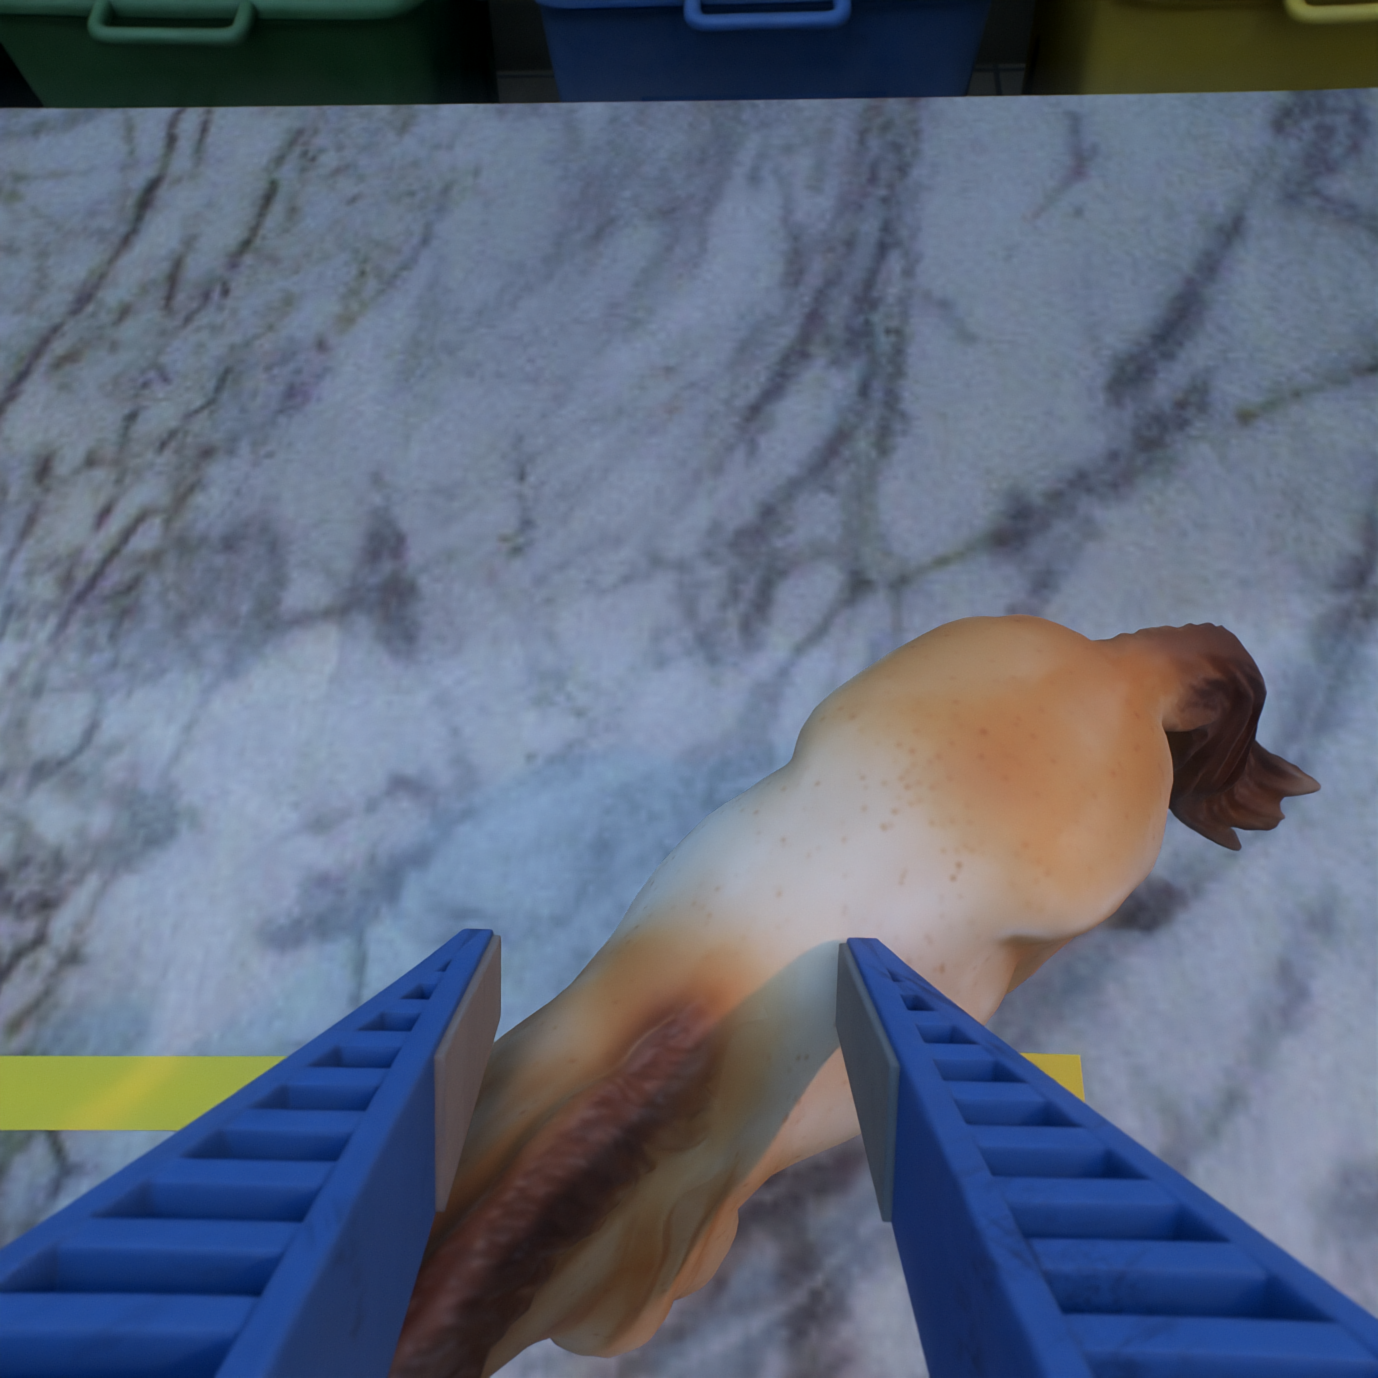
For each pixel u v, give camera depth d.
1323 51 0.975
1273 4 0.940
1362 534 0.333
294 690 0.322
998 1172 0.105
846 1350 0.249
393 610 0.332
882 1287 0.254
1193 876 0.291
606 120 0.418
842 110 0.416
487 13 1.247
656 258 0.388
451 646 0.327
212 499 0.351
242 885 0.298
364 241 0.396
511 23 1.477
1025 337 0.368
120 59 1.009
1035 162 0.401
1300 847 0.294
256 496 0.351
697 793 0.305
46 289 0.391
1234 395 0.355
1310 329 0.366
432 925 0.292
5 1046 0.283
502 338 0.375
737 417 0.358
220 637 0.330
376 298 0.384
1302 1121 0.266
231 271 0.392
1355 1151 0.263
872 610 0.327
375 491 0.351
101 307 0.386
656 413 0.360
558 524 0.343
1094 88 1.026
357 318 0.381
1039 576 0.330
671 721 0.314
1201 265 0.379
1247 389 0.356
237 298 0.386
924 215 0.392
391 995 0.135
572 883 0.296
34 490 0.355
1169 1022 0.276
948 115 0.413
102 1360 0.077
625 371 0.368
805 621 0.326
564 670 0.322
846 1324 0.251
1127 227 0.387
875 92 1.027
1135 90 1.012
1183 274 0.377
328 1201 0.092
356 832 0.303
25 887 0.300
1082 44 1.028
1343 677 0.313
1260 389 0.356
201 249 0.397
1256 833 0.295
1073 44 1.063
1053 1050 0.274
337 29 0.973
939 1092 0.114
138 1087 0.277
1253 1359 0.077
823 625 0.326
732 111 0.417
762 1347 0.250
